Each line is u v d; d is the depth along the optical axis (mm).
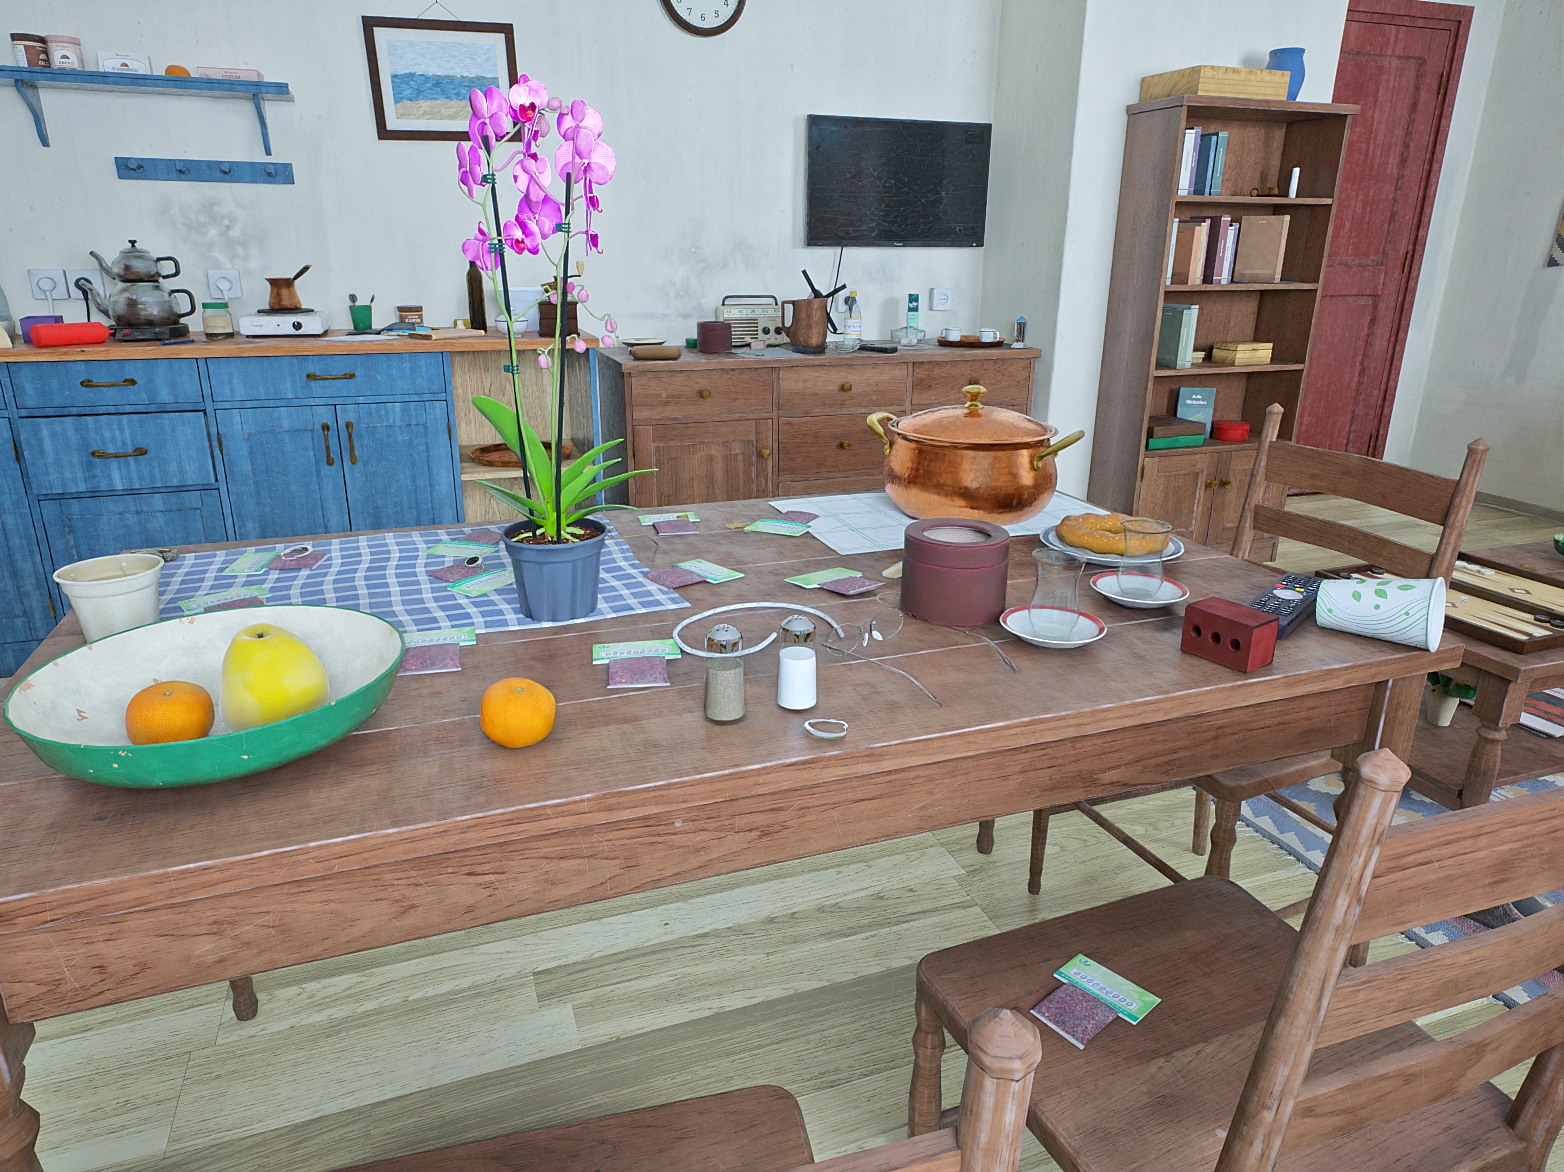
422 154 3166
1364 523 4390
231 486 2806
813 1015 1579
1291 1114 649
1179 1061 918
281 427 2806
